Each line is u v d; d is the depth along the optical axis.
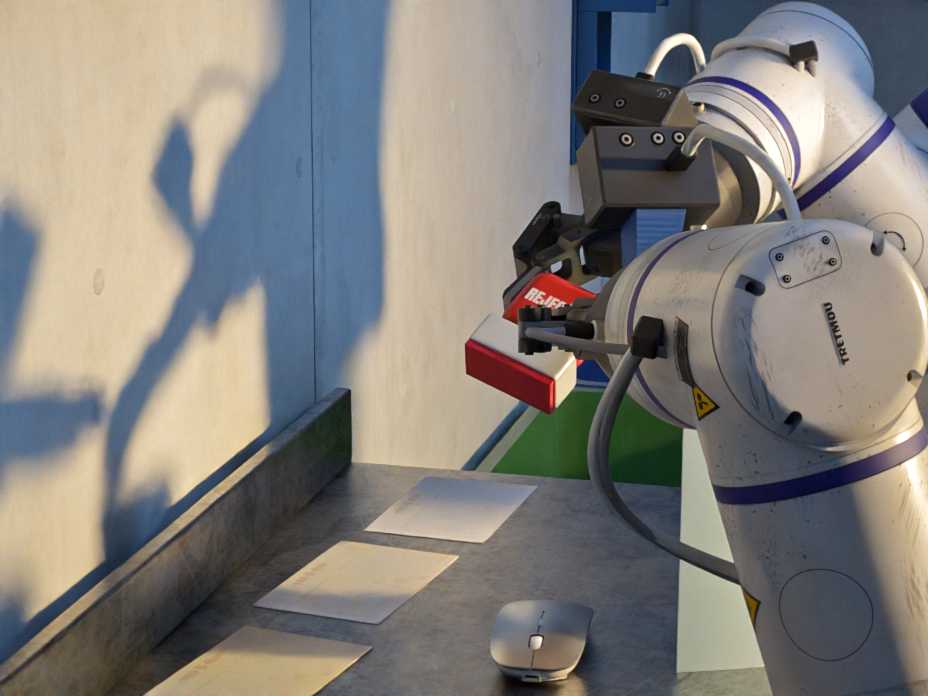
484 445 2.317
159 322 1.405
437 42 2.029
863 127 1.467
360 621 1.392
